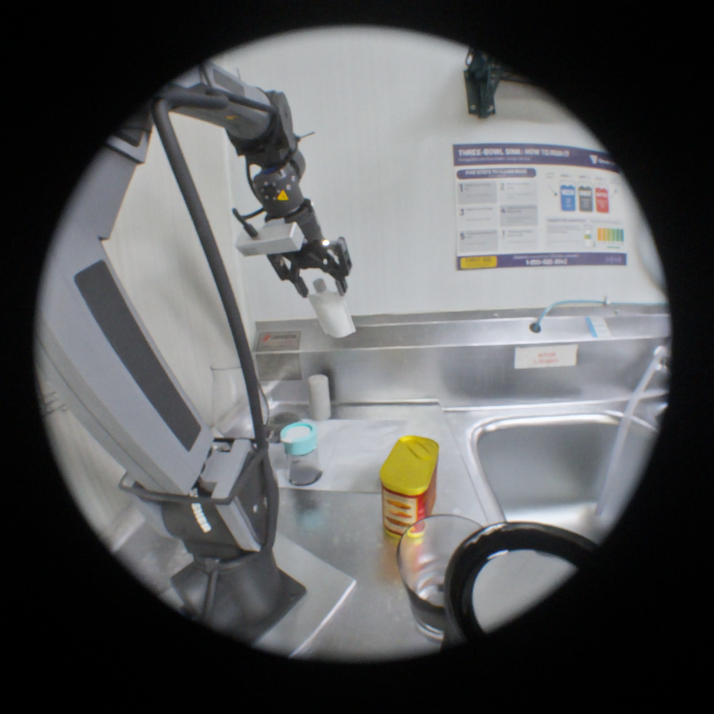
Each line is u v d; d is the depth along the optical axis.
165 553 0.291
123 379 0.107
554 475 0.609
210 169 0.560
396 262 0.639
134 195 0.368
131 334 0.112
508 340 0.609
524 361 0.611
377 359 0.649
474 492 0.371
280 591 0.228
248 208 0.646
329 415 0.615
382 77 0.543
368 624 0.218
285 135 0.304
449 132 0.558
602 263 0.582
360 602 0.240
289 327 0.700
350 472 0.436
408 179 0.593
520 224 0.587
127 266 0.364
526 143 0.542
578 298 0.609
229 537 0.174
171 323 0.454
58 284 0.079
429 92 0.541
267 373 0.688
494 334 0.621
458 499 0.362
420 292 0.650
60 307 0.082
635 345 0.569
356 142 0.585
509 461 0.612
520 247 0.599
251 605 0.198
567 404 0.619
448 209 0.599
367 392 0.671
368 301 0.668
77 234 0.084
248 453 0.180
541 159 0.546
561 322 0.613
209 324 0.563
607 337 0.578
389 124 0.568
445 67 0.521
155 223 0.415
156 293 0.421
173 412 0.136
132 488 0.156
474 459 0.477
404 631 0.208
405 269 0.641
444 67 0.521
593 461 0.580
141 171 0.376
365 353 0.648
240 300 0.688
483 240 0.605
